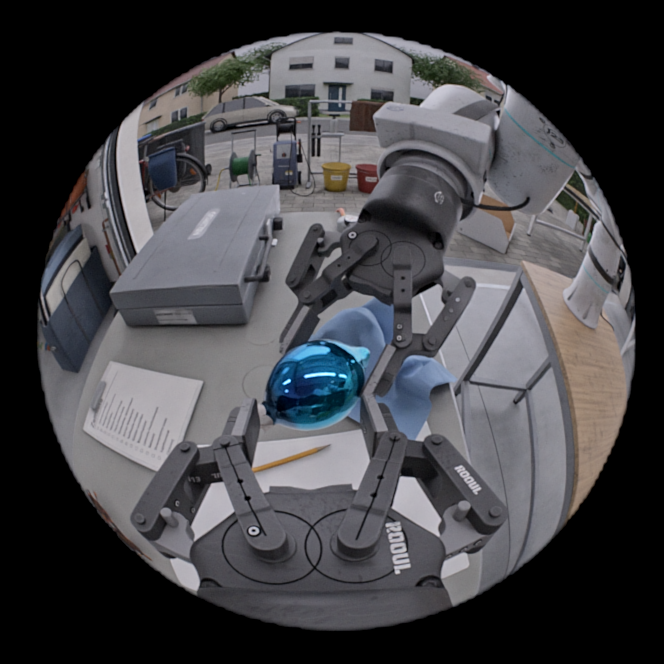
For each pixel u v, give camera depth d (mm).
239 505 76
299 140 2418
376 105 2248
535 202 228
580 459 292
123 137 831
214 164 4015
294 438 357
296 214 803
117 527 181
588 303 501
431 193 180
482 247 2165
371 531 66
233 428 125
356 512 74
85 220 1112
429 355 184
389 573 56
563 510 255
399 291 182
